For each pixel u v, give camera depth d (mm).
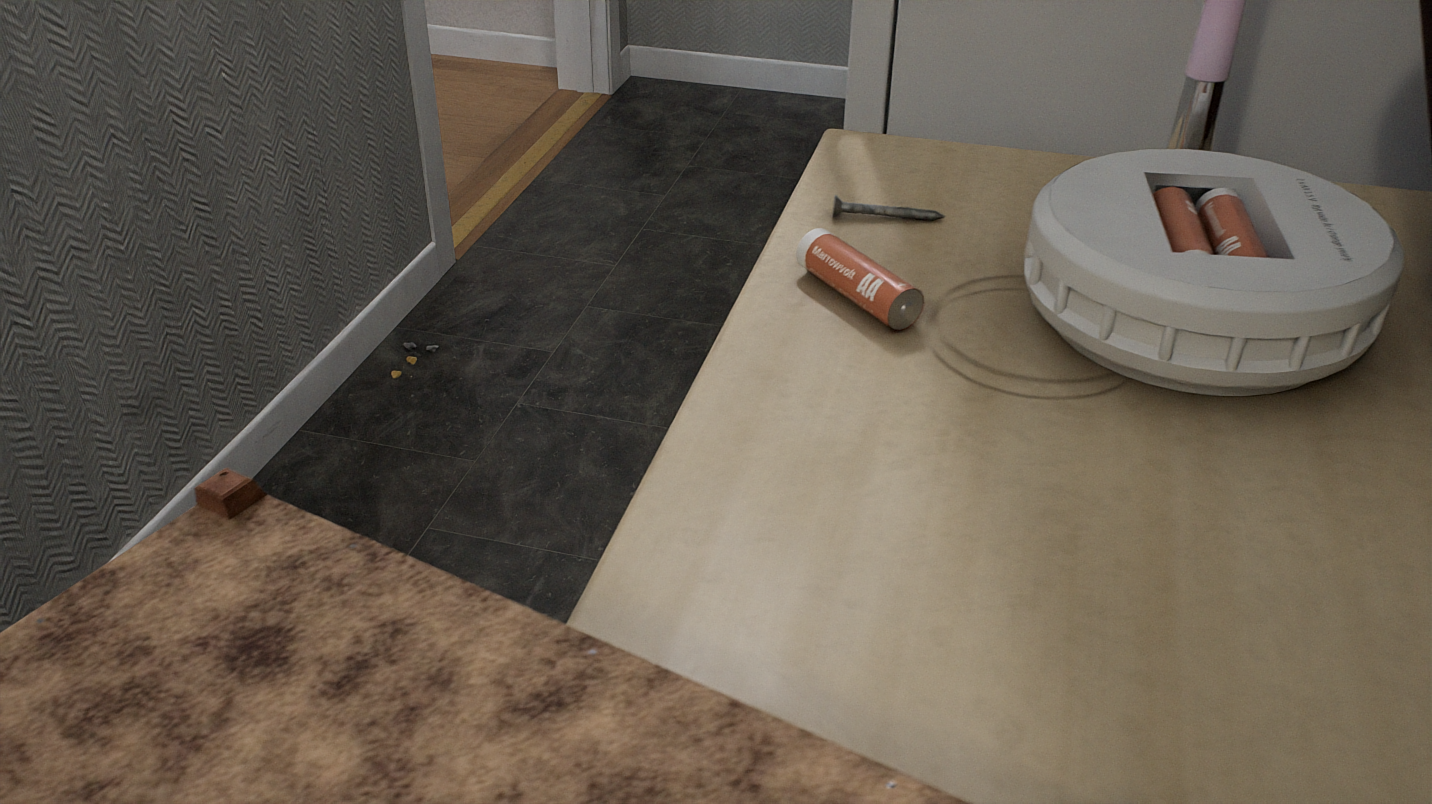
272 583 238
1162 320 353
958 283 424
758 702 272
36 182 1341
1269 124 532
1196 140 451
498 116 2903
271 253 1770
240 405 1755
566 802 196
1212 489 334
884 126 583
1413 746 265
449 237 2286
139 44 1458
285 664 220
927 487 334
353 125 1927
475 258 2342
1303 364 357
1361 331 368
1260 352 355
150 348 1555
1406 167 528
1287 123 530
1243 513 326
